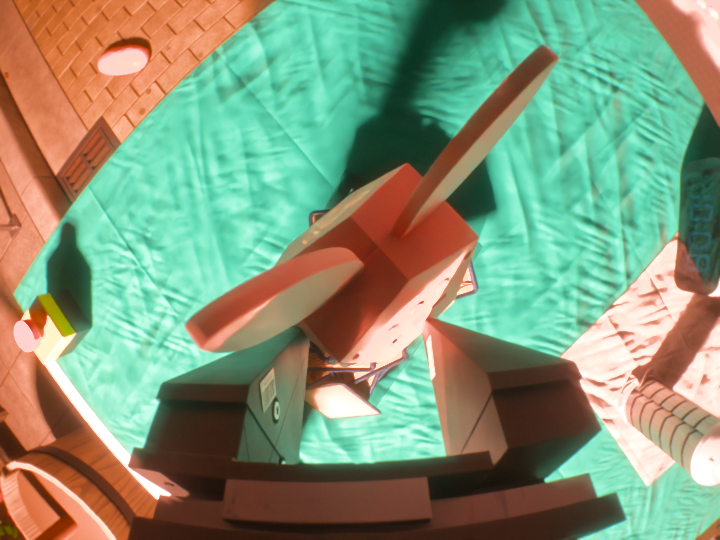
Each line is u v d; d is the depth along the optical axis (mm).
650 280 348
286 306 73
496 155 344
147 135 357
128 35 1192
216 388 78
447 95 339
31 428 1320
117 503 822
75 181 1306
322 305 118
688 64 508
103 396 400
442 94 339
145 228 370
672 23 474
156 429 70
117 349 390
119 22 1185
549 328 362
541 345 364
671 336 354
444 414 125
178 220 367
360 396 326
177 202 364
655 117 326
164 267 374
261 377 88
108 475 879
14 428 1332
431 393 376
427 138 345
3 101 1177
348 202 160
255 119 350
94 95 1228
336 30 335
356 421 384
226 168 358
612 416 369
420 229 131
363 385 335
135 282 378
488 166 345
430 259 126
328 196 357
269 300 57
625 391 363
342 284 111
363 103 344
